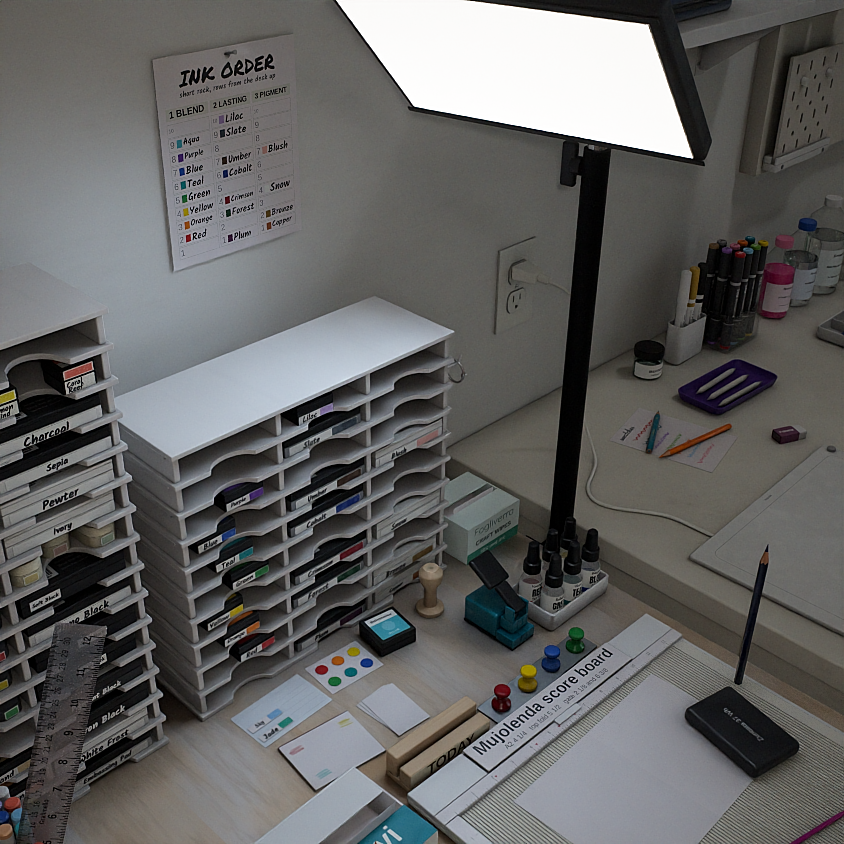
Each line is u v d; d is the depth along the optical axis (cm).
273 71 102.7
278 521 102.0
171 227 101.1
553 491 126.2
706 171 166.4
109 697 95.8
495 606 114.6
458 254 132.2
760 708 106.1
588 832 93.5
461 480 131.4
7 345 75.3
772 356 168.2
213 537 97.3
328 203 114.3
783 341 172.6
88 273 97.1
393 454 110.8
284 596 106.4
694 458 143.4
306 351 105.7
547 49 81.6
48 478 83.2
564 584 117.5
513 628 113.1
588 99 86.7
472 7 80.0
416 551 120.0
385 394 110.6
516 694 108.1
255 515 102.7
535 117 93.6
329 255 117.1
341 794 91.4
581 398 119.1
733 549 126.1
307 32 104.2
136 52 92.4
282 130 106.0
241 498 97.8
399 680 109.8
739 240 166.0
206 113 99.2
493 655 113.0
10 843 74.7
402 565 119.0
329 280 118.5
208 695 106.9
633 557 126.2
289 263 113.5
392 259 124.3
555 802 96.2
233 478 97.5
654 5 72.5
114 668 94.8
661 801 96.4
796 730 103.8
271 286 112.9
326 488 105.5
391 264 124.5
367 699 107.3
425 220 125.8
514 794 97.0
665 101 82.3
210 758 100.9
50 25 86.3
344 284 120.4
